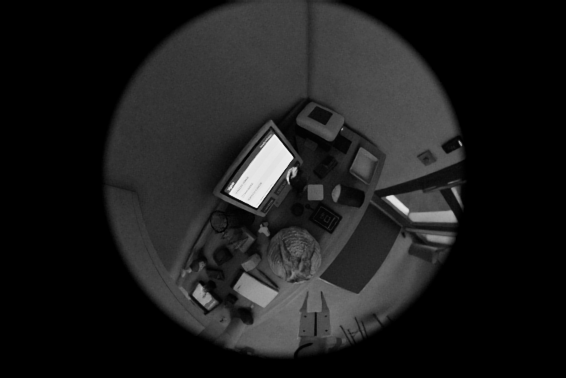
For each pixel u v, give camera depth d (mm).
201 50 105
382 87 280
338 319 771
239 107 297
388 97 294
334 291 969
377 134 501
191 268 334
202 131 242
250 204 362
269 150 342
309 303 955
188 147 229
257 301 354
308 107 436
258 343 660
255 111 364
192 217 357
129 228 67
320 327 125
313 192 465
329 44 252
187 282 403
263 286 380
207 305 342
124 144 77
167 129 156
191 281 406
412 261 819
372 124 476
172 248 293
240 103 290
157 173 174
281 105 463
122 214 66
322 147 498
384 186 809
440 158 234
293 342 655
